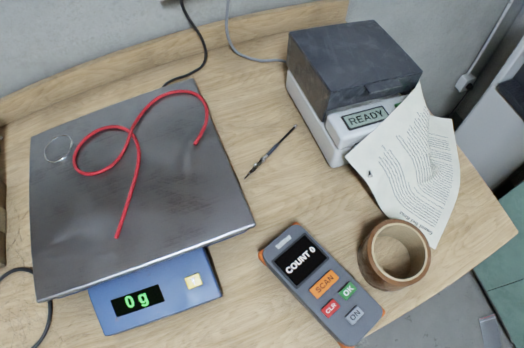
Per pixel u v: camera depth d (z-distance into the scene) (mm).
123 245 376
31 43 467
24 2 402
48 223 387
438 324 1142
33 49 478
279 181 489
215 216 399
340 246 436
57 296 339
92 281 350
